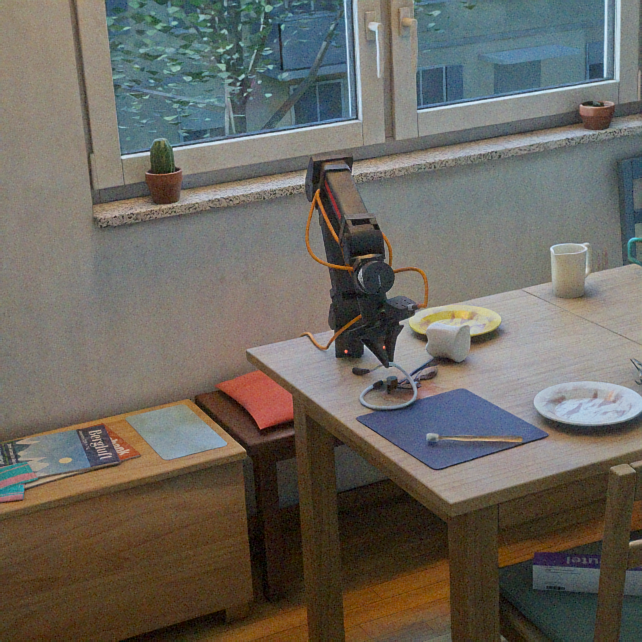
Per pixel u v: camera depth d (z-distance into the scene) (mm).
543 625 2418
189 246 3446
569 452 2425
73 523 3094
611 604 2184
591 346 2896
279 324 3621
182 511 3208
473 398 2666
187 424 3366
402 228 3705
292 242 3570
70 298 3346
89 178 3389
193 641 3293
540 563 2514
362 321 2878
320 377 2816
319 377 2817
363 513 3853
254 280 3552
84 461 3173
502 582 2556
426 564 3571
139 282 3414
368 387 2729
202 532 3248
